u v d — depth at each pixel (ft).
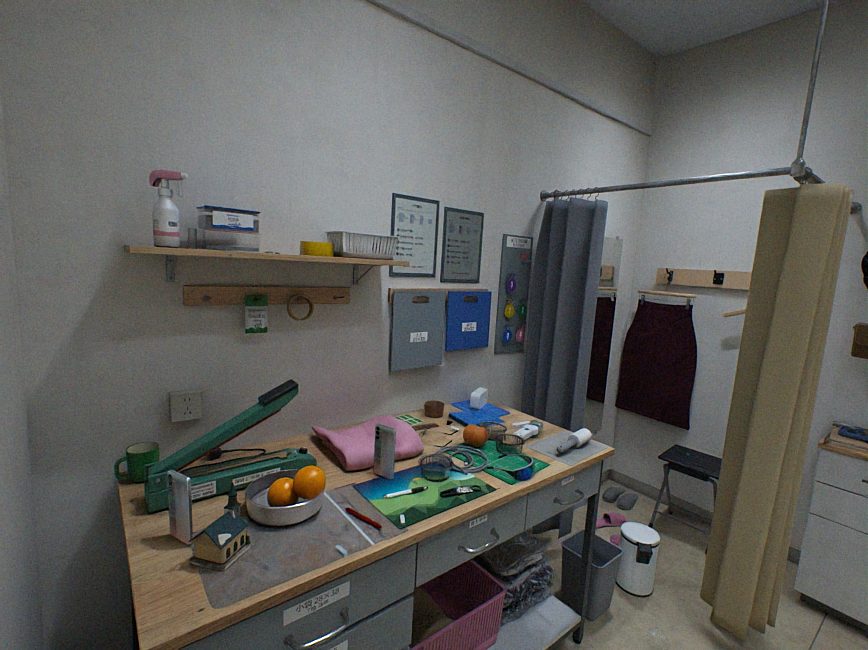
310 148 4.854
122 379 4.074
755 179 7.930
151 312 4.141
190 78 4.065
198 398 4.405
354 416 5.724
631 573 6.688
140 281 4.051
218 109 4.243
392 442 4.223
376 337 5.759
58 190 3.609
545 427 5.979
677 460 8.092
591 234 6.758
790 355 5.042
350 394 5.638
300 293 4.957
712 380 8.620
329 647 3.188
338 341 5.419
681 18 7.669
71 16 3.508
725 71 8.225
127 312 4.023
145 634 2.442
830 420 7.267
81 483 3.995
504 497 4.132
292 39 4.572
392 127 5.455
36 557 3.792
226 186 4.384
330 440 4.660
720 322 8.467
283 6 4.472
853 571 6.163
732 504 5.773
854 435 6.601
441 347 6.324
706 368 8.695
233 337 4.636
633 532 6.782
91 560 4.131
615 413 10.196
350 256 4.775
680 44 8.527
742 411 5.629
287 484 3.574
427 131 5.789
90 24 3.584
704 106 8.524
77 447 3.938
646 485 9.723
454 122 6.046
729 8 7.312
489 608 4.967
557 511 4.886
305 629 3.036
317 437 5.218
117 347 4.014
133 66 3.794
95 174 3.740
